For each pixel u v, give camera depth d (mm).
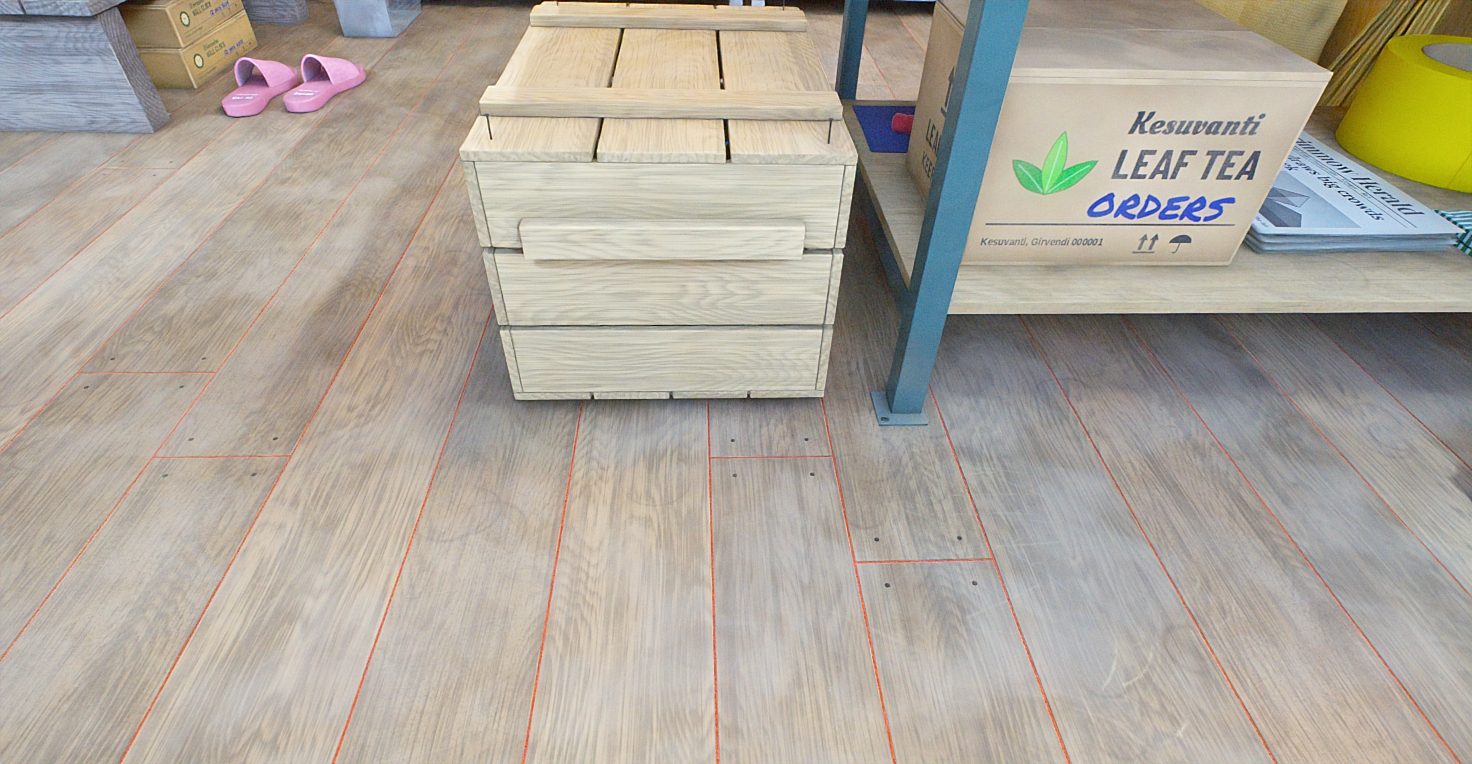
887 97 1883
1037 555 820
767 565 798
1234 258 972
